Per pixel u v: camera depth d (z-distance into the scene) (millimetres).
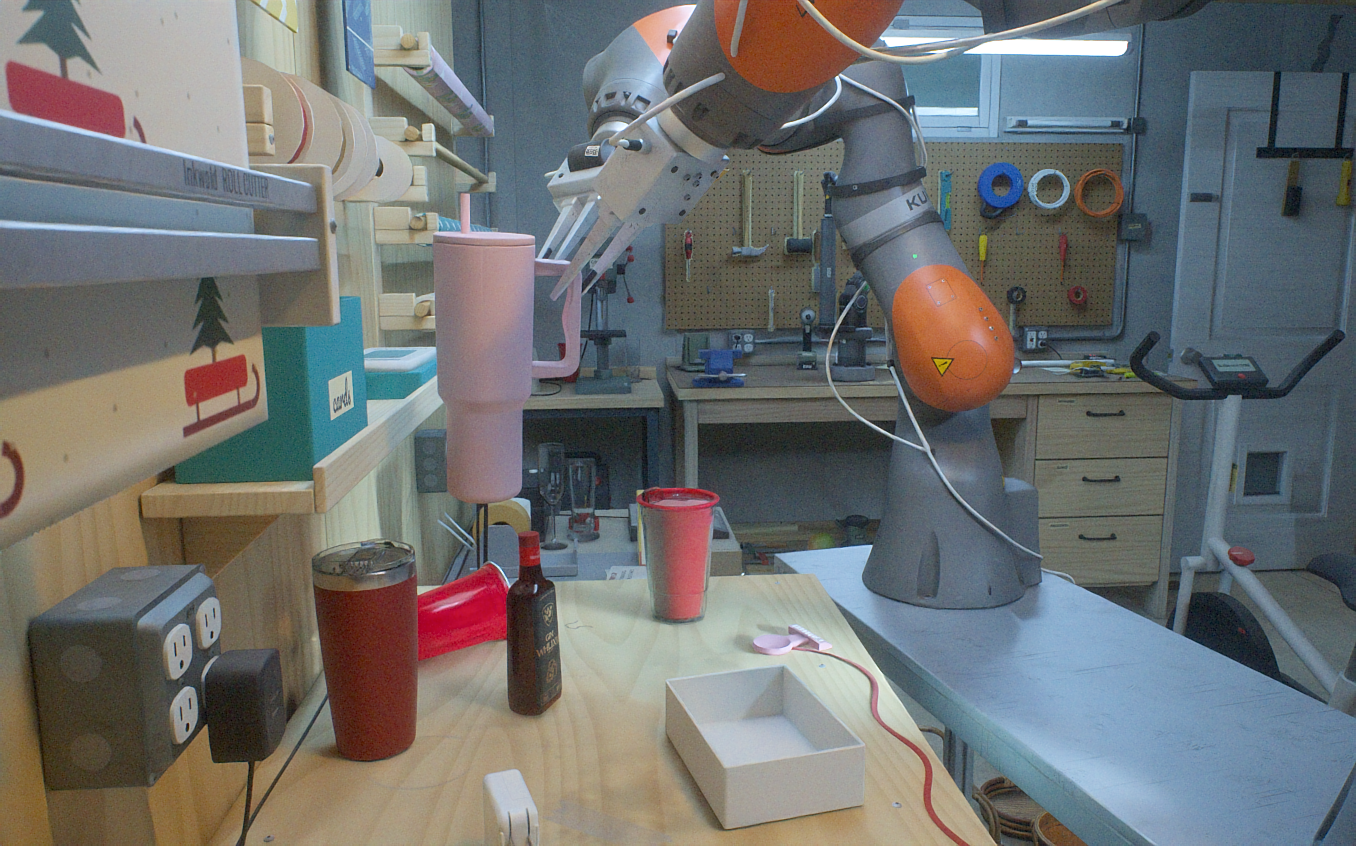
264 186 416
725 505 4140
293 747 918
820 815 804
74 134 265
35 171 248
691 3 3796
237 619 854
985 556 1443
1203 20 3979
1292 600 3912
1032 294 4080
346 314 802
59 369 305
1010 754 1067
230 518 743
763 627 1207
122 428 344
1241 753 1019
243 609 868
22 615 540
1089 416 3556
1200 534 4191
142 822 674
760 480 4135
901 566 1467
